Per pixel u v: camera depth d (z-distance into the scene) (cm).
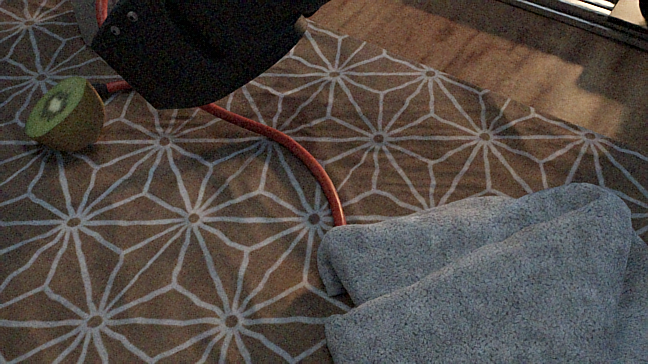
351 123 47.7
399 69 51.8
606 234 32.2
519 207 35.0
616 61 52.7
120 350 35.7
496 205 35.1
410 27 55.6
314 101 49.0
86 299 37.8
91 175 44.2
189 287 38.4
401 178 44.1
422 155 45.6
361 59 52.5
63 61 52.2
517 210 34.9
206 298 37.9
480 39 54.6
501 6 57.8
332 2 58.1
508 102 49.2
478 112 48.5
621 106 49.1
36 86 50.2
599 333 29.9
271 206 42.5
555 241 32.0
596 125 47.8
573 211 33.1
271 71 51.5
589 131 47.2
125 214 42.0
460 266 32.0
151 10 36.7
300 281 38.7
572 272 31.4
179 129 47.1
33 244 40.4
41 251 40.1
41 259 39.7
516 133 47.0
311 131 47.0
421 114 48.3
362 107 48.8
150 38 38.0
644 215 42.1
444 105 49.0
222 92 39.8
